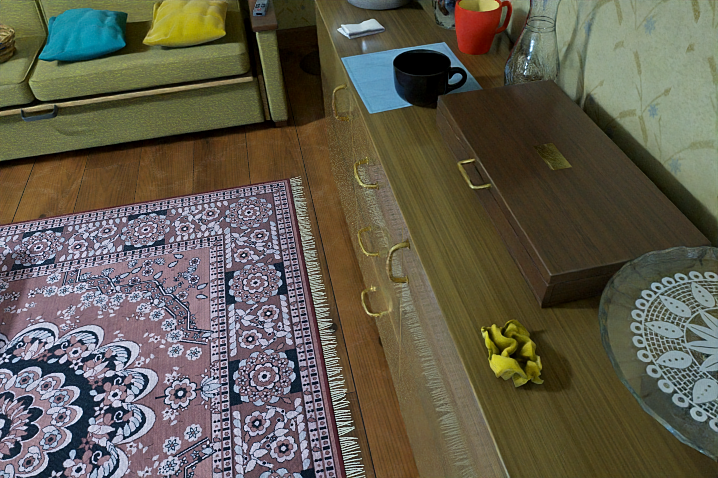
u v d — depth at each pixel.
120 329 1.814
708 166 0.825
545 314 0.743
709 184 0.829
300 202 2.259
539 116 0.974
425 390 1.032
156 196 2.327
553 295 0.735
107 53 2.284
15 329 1.830
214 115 2.524
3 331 1.825
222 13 2.365
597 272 0.720
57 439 1.540
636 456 0.599
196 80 2.365
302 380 1.649
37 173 2.482
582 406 0.644
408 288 1.022
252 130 2.672
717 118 0.792
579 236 0.751
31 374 1.699
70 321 1.846
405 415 1.347
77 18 2.289
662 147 0.917
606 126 1.063
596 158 0.878
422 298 0.915
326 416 1.561
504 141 0.922
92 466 1.479
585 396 0.653
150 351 1.746
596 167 0.861
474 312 0.750
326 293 1.901
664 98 0.892
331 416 1.561
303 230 2.135
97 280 1.978
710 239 0.847
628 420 0.629
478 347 0.709
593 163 0.869
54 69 2.242
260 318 1.826
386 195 1.078
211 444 1.513
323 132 2.635
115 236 2.146
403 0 1.502
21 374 1.700
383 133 1.077
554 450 0.607
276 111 2.555
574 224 0.769
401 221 0.917
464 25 1.254
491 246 0.841
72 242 2.130
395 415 1.562
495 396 0.658
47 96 2.246
